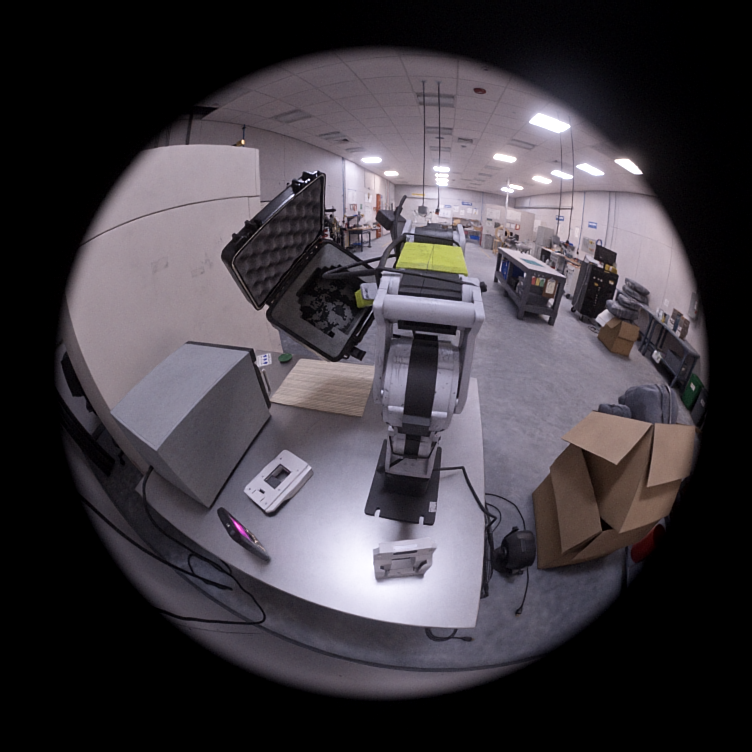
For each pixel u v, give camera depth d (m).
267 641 0.505
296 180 0.278
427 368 0.192
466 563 0.327
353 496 0.443
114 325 0.395
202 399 0.370
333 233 6.311
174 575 0.675
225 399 0.432
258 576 0.294
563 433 1.787
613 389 2.238
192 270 0.648
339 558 0.341
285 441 0.545
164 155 0.324
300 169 4.486
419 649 0.672
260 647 0.402
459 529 0.382
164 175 0.375
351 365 0.787
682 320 1.779
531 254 9.628
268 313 0.429
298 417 0.609
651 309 2.950
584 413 1.959
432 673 0.477
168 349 0.616
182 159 0.403
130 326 0.454
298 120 2.786
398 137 4.279
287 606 0.846
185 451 0.330
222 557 0.307
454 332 0.204
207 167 0.524
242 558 0.315
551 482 1.175
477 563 0.324
